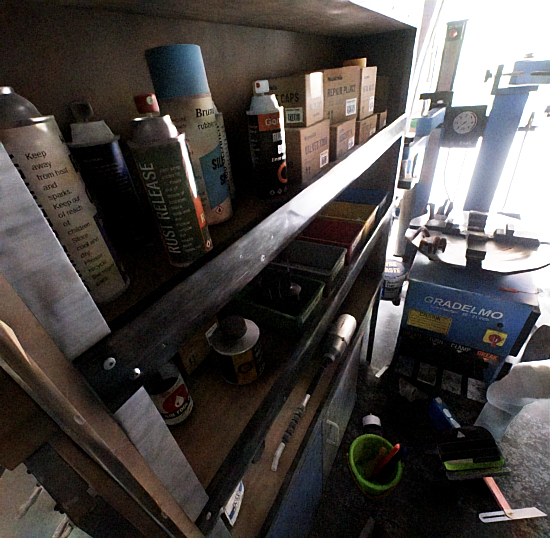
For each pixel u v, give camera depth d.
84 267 0.251
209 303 0.265
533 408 1.322
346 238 0.883
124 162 0.320
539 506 1.038
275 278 0.695
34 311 0.149
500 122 1.350
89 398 0.186
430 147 1.522
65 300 0.161
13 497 0.597
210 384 0.526
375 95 0.824
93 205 0.256
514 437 1.231
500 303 1.112
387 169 1.035
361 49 0.892
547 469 1.126
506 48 42.501
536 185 4.839
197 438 0.447
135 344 0.204
